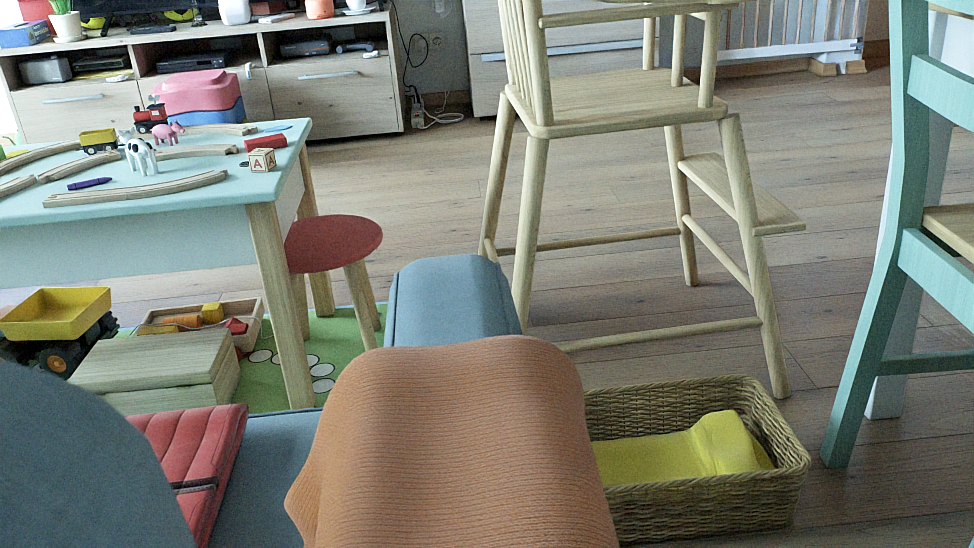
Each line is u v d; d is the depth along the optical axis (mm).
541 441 497
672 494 1173
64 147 1702
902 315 1354
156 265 1453
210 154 1586
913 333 1371
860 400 1285
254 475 787
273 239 1431
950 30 1136
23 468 187
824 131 2960
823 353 1654
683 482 1160
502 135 1664
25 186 1493
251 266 2277
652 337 1458
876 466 1341
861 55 3663
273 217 1421
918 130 1090
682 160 1754
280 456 809
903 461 1346
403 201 2652
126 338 1688
